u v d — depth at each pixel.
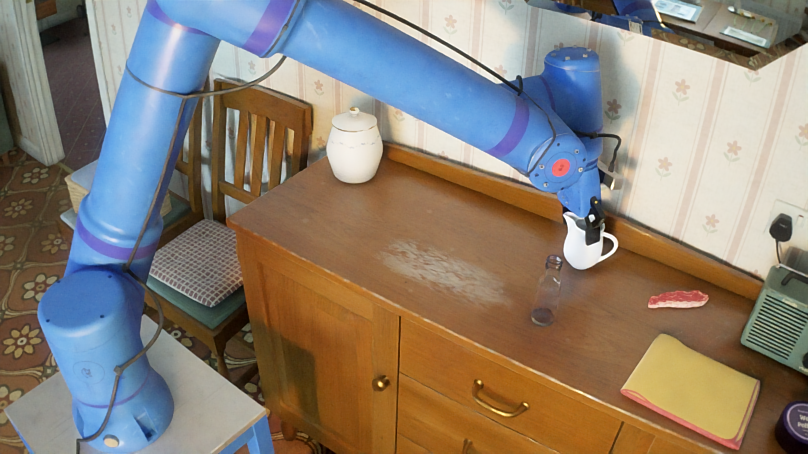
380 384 1.333
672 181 1.255
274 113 1.836
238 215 1.432
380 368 1.355
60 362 0.921
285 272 1.400
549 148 0.930
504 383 1.147
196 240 1.930
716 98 1.118
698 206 1.241
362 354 1.378
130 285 1.040
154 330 1.278
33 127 3.194
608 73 1.237
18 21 2.785
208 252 1.883
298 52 0.792
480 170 1.546
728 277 1.220
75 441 1.025
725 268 1.223
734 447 0.901
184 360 1.214
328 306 1.371
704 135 1.167
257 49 0.773
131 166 0.952
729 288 1.229
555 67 1.067
